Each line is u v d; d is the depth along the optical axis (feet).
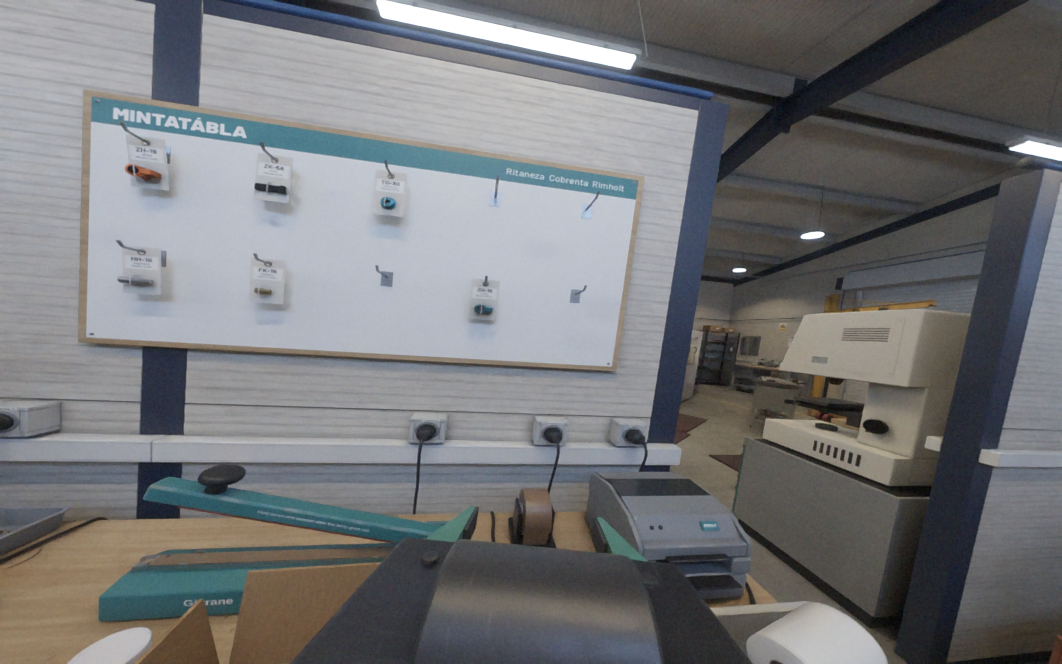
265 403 2.203
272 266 1.985
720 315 29.476
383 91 2.135
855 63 8.834
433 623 0.227
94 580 1.444
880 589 3.893
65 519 2.088
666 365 2.623
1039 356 3.231
